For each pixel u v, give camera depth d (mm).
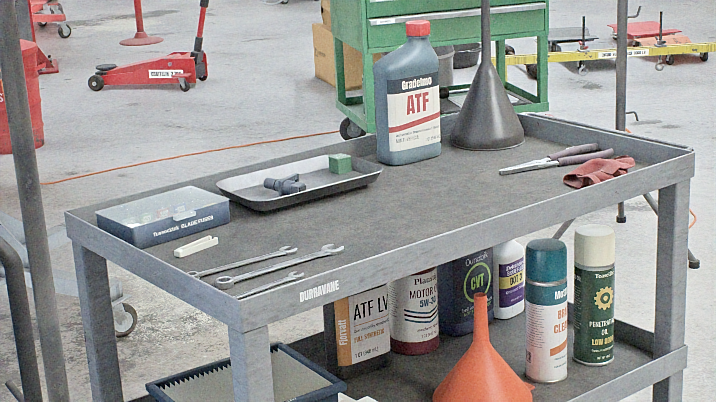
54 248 4103
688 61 6534
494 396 1726
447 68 5900
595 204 1666
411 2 4674
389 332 1934
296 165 1856
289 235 1619
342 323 1870
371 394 1851
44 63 5361
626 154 1894
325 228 1639
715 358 3038
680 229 1811
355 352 1895
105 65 6657
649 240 3884
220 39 7967
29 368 1397
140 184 4794
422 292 1941
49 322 2645
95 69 7177
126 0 10042
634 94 5854
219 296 1349
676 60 6576
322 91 6275
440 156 1956
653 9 8247
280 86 6447
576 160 1868
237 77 6735
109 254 1569
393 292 1953
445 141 2045
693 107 5545
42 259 2601
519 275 2095
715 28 7441
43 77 7020
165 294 3646
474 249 1533
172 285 1440
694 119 5335
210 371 1771
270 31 8173
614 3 8583
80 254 1660
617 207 4219
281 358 1814
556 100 5815
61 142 5514
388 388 1867
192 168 4981
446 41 4761
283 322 3396
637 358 1924
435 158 1946
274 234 1626
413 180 1835
